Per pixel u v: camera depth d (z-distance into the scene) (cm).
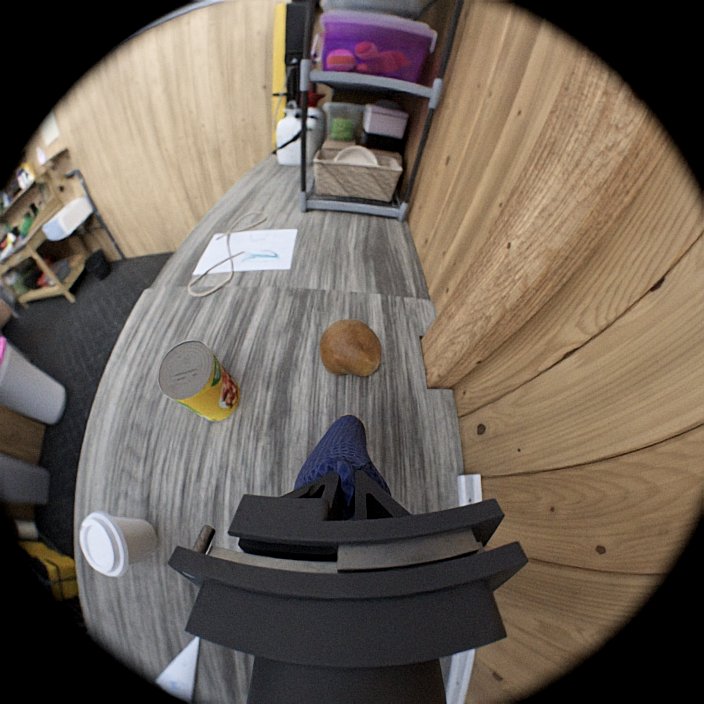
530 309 18.7
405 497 27.3
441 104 32.9
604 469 9.7
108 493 19.7
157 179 110.4
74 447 79.4
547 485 15.0
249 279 44.7
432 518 5.6
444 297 41.5
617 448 9.0
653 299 6.8
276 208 61.0
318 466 12.3
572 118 6.4
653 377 7.0
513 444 21.2
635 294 8.3
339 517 8.8
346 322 32.2
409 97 52.9
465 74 20.7
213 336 36.0
